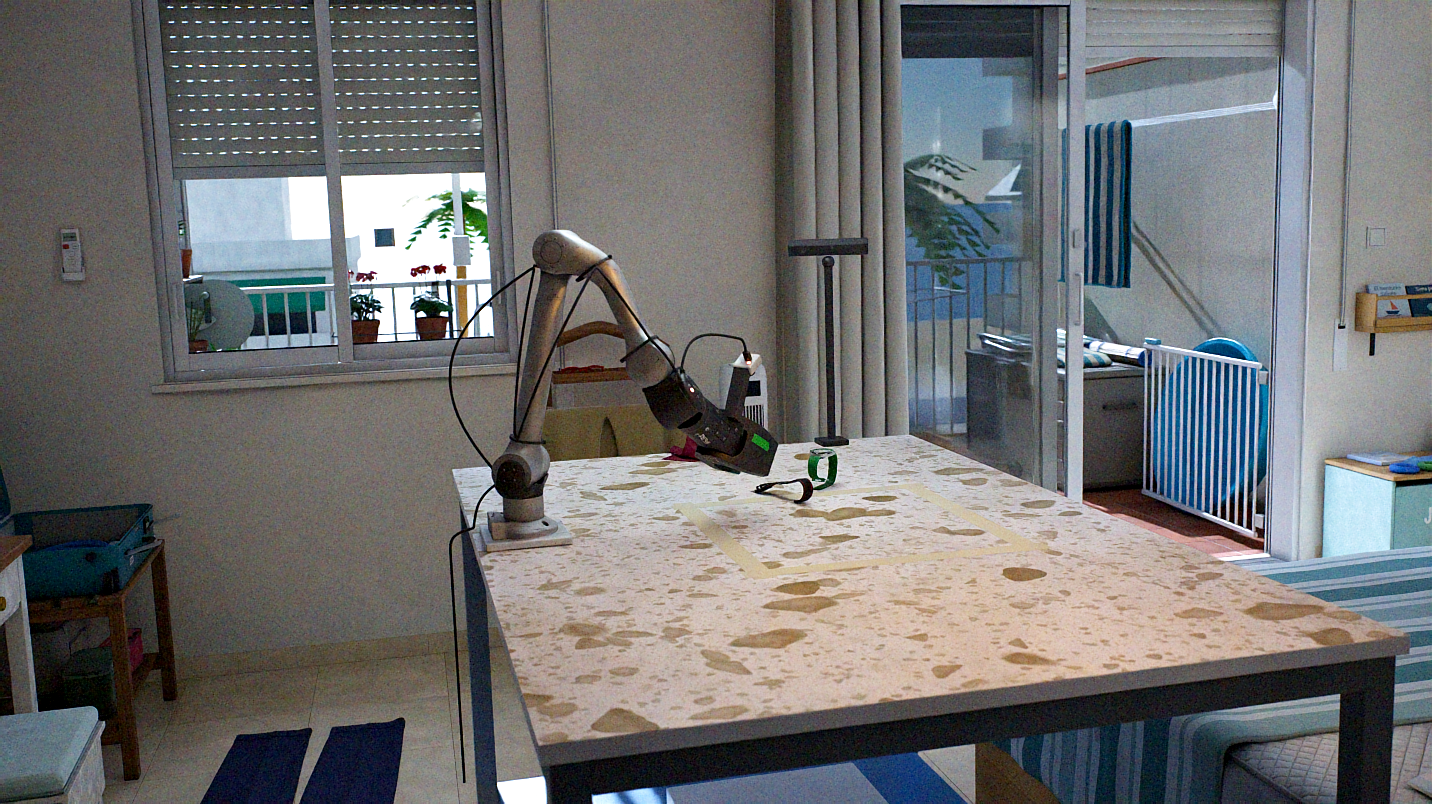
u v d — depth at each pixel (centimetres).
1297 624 160.6
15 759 250.2
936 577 185.6
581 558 201.9
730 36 440.8
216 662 429.1
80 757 258.9
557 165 431.5
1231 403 552.8
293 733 376.8
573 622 170.4
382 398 430.4
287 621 432.7
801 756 139.4
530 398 209.4
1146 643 155.5
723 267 450.3
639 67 435.4
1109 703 147.7
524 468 208.1
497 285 437.4
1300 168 498.5
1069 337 485.4
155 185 409.7
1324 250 501.9
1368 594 280.4
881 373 449.4
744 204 449.2
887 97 438.7
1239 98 601.7
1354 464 497.3
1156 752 224.3
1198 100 632.5
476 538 216.5
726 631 164.8
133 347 411.4
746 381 217.0
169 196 411.2
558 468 273.9
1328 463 507.6
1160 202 669.4
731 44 441.2
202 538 423.3
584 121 433.6
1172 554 193.7
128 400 413.0
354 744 368.4
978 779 298.6
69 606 340.6
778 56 445.7
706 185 445.4
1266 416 566.3
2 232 399.0
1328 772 196.5
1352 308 507.9
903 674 147.8
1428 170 507.6
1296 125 499.2
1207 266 633.7
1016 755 276.3
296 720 389.0
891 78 436.7
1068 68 473.2
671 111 439.6
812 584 184.1
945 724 143.1
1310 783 193.2
